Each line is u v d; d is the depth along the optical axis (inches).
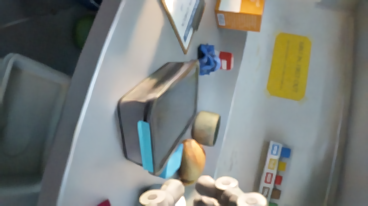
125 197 16.47
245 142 35.26
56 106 36.14
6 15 25.79
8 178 28.53
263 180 31.06
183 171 27.04
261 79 36.88
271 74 36.58
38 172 34.66
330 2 35.34
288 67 36.13
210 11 28.15
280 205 31.64
